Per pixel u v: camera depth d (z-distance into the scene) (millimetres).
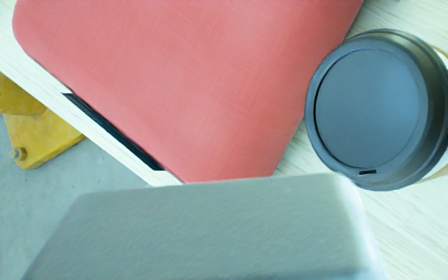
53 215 1915
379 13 500
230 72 476
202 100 486
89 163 1859
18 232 1976
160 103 502
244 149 485
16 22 572
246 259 80
